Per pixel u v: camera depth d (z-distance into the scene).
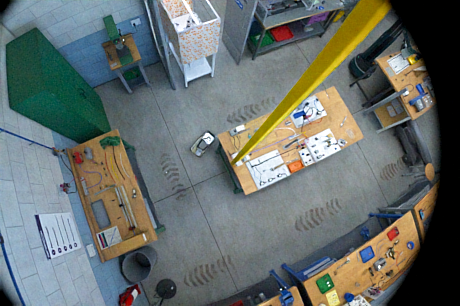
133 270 3.030
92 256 2.329
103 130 3.285
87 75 3.650
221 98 3.966
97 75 3.767
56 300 1.503
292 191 3.573
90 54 3.250
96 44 3.124
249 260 3.326
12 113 1.916
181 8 3.373
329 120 2.932
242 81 4.046
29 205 1.709
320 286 2.431
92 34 2.924
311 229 3.427
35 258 1.514
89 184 2.734
